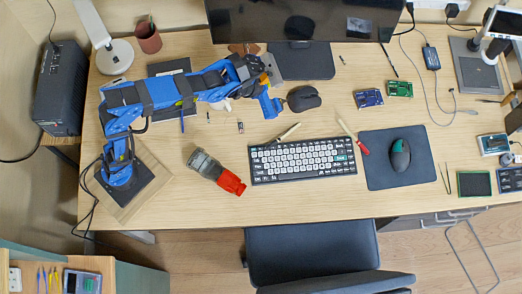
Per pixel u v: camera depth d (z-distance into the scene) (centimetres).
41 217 151.7
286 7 116.3
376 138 137.0
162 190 133.2
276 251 153.9
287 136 138.0
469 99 141.4
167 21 149.2
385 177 133.0
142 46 142.9
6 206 126.5
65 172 177.8
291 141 137.5
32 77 149.2
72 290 109.7
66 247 171.5
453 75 144.3
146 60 147.3
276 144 136.1
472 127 138.2
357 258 152.9
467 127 138.2
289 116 140.0
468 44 145.8
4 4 124.3
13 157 133.8
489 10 125.9
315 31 127.7
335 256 152.6
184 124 139.7
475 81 141.9
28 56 145.3
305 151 134.9
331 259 152.3
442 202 130.6
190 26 153.3
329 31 127.7
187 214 130.8
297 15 119.9
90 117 141.1
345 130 136.1
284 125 139.1
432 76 144.1
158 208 131.5
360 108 138.2
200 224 129.8
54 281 112.7
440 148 136.1
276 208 131.1
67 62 140.7
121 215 129.5
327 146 135.4
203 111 141.0
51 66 140.4
